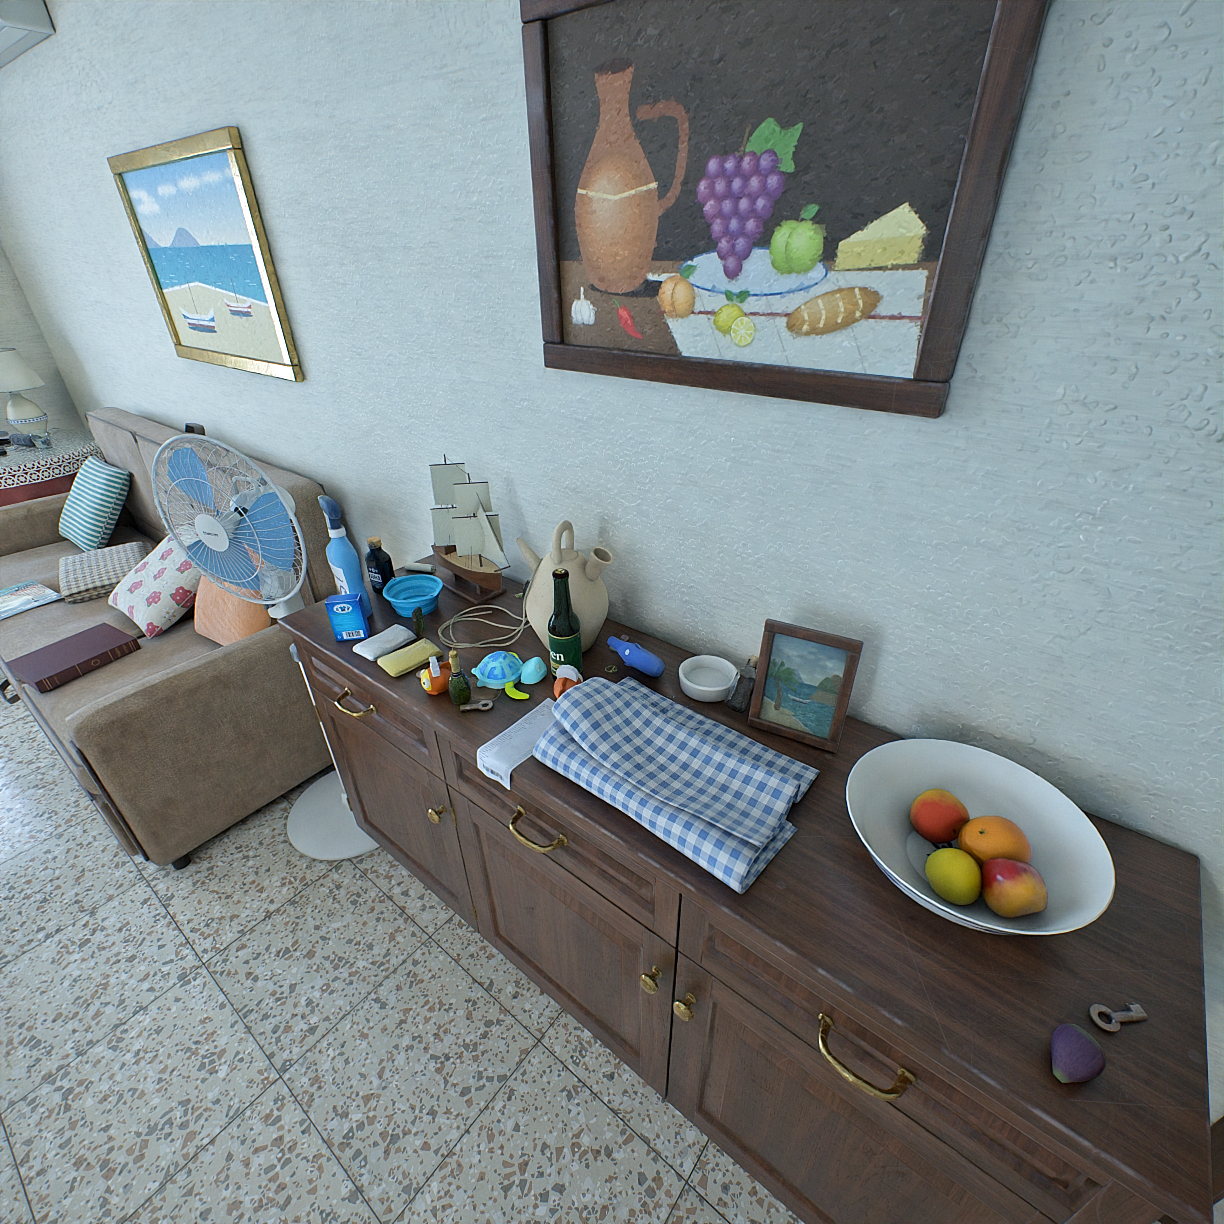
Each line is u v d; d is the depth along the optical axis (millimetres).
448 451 1501
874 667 1022
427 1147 1225
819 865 812
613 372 1067
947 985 679
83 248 2431
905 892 721
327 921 1641
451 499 1381
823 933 732
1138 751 826
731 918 758
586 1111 1274
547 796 924
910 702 1007
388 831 1573
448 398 1417
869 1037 718
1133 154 606
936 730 999
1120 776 854
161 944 1591
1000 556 832
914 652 967
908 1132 740
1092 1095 590
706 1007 921
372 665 1215
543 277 1075
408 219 1259
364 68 1165
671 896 851
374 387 1584
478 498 1319
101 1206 1154
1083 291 670
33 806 1995
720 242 875
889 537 915
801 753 992
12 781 2091
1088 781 883
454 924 1630
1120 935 726
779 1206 1144
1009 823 767
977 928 676
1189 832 829
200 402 2344
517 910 1241
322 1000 1468
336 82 1225
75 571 2344
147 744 1576
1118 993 670
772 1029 833
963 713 958
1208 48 552
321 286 1544
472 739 1028
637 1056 1176
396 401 1549
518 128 1016
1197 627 731
